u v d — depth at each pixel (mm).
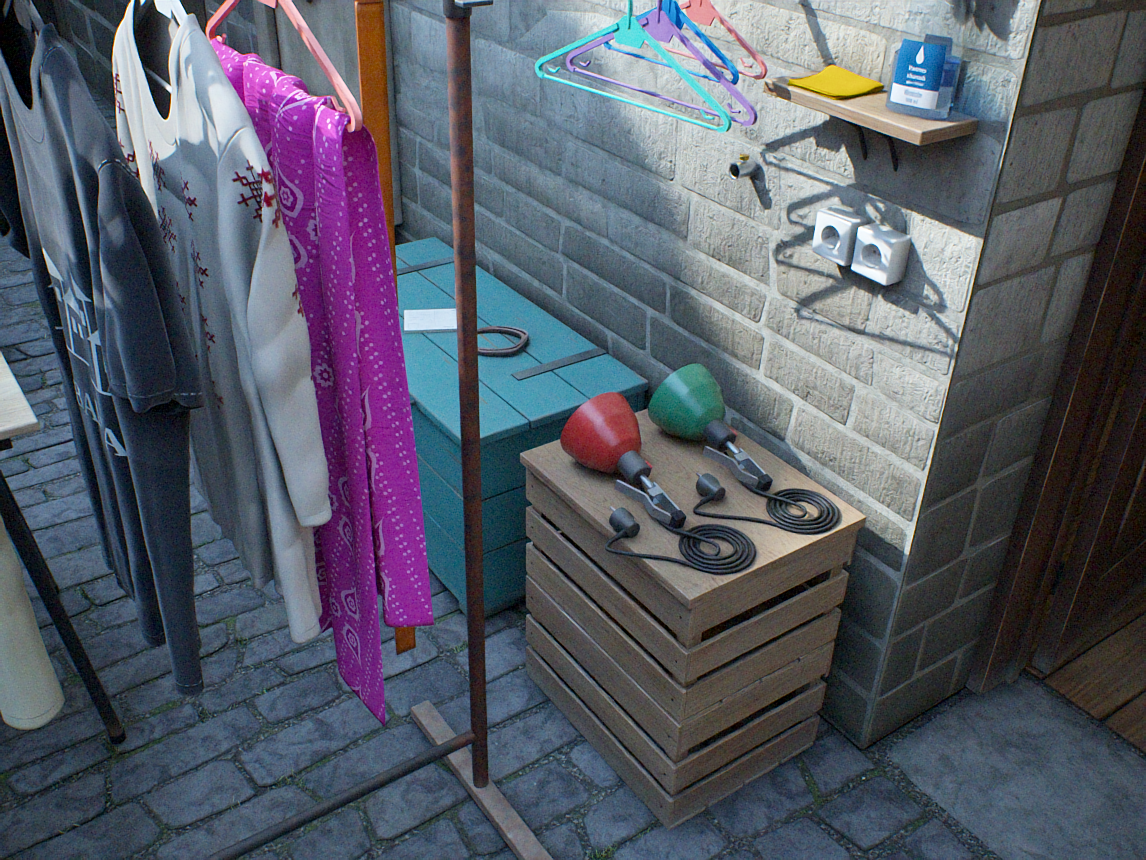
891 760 2091
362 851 1889
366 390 1245
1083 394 1874
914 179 1613
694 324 2144
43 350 3357
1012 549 2050
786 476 1916
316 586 1301
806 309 1880
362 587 1386
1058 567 2158
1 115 1217
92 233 974
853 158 1696
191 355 997
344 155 1110
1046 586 2136
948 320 1638
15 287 3736
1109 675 2289
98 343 1102
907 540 1842
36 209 1134
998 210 1537
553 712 2165
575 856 1889
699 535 1758
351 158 1113
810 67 1715
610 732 2022
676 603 1689
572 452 1876
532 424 2161
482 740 1898
